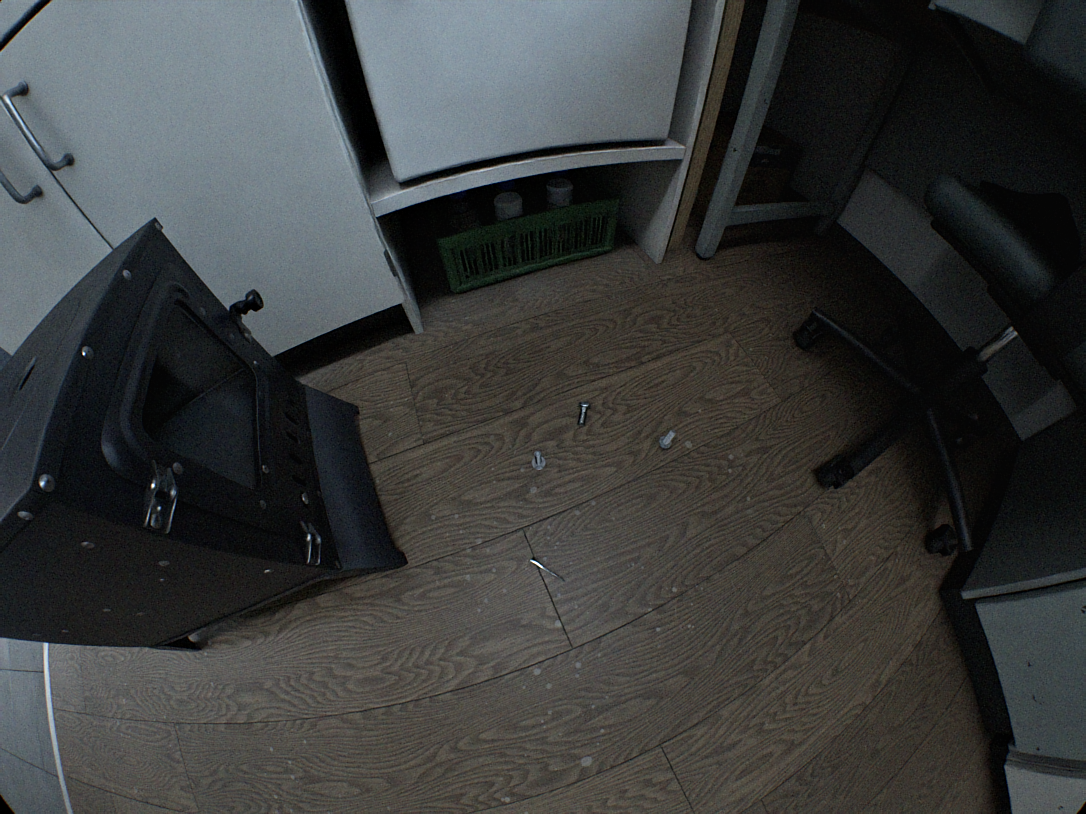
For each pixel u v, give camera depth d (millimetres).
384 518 465
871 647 320
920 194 490
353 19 202
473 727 319
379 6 200
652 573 423
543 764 292
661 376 587
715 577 414
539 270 736
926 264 580
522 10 254
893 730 234
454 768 285
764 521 449
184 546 144
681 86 427
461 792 266
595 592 414
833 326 516
